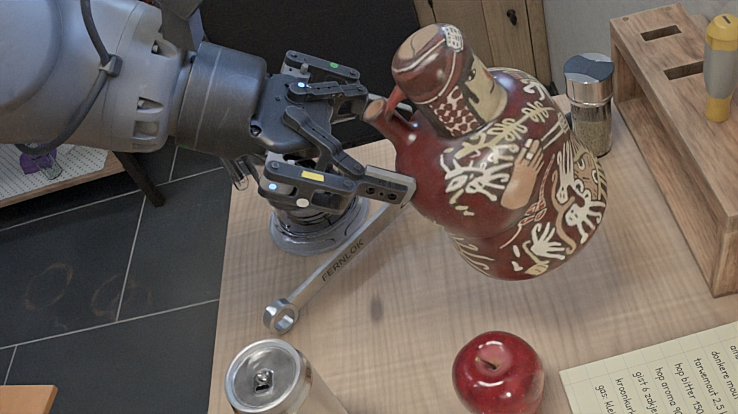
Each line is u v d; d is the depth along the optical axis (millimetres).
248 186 856
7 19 333
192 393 1735
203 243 2115
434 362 612
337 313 681
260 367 475
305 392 461
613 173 704
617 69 727
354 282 702
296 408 456
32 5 341
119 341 1930
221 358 682
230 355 681
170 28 394
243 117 421
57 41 360
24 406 779
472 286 657
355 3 1725
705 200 638
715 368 526
